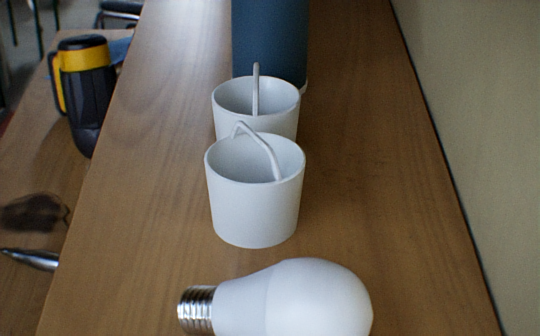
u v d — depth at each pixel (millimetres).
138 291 467
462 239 508
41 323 444
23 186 1291
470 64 524
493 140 471
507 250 442
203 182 561
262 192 473
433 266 486
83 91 1243
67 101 1259
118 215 529
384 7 831
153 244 504
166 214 530
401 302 460
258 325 392
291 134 561
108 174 569
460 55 551
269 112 597
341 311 382
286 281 391
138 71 705
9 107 3287
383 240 508
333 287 386
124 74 700
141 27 785
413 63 727
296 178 482
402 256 494
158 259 491
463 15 542
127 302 459
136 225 520
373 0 847
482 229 494
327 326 380
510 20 436
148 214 530
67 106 1263
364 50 742
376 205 539
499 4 457
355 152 594
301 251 498
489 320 447
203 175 568
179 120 633
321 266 398
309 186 557
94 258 492
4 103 3238
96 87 1248
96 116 1264
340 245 503
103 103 1260
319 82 688
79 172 1326
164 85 683
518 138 424
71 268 484
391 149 598
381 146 602
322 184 560
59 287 469
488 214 481
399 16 801
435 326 443
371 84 685
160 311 453
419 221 524
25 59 3735
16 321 1032
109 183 560
